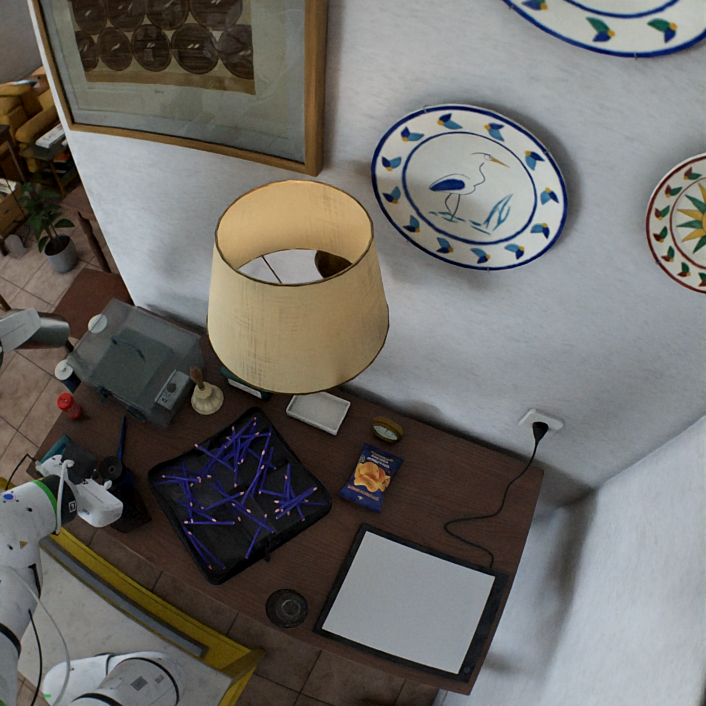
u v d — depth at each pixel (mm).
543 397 850
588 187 476
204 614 1464
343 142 580
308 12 400
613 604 703
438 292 748
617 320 616
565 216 494
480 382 901
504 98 436
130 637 816
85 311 1614
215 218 821
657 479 766
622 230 497
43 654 746
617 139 406
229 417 1073
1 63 3724
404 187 584
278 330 506
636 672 505
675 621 491
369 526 944
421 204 606
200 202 799
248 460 1015
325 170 634
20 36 3736
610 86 361
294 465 1017
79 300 1642
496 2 343
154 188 813
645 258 509
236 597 852
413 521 965
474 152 501
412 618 837
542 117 433
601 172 451
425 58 434
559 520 1196
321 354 541
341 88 509
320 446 1049
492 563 908
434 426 1130
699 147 352
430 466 1036
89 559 1391
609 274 561
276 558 905
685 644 434
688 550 557
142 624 863
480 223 590
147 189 823
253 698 1299
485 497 999
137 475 977
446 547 934
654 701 414
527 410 909
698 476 621
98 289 1675
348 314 520
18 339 617
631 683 498
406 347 911
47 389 1904
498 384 880
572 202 505
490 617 837
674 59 293
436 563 903
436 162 538
